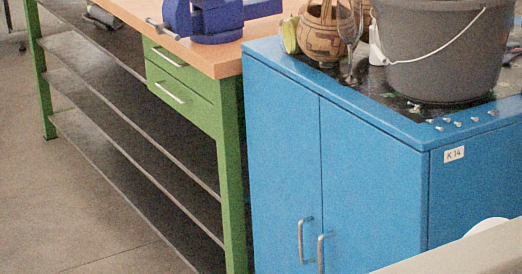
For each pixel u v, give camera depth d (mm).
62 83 4147
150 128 3258
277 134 2398
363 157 2062
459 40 1918
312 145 2251
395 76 2037
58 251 3502
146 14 2893
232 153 2633
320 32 2169
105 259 3436
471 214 1997
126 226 3647
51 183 4010
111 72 3777
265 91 2398
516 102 2016
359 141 2060
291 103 2292
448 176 1924
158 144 3138
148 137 3207
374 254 2123
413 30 1933
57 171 4112
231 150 2628
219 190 2821
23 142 4407
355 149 2083
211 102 2663
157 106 3433
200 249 3236
